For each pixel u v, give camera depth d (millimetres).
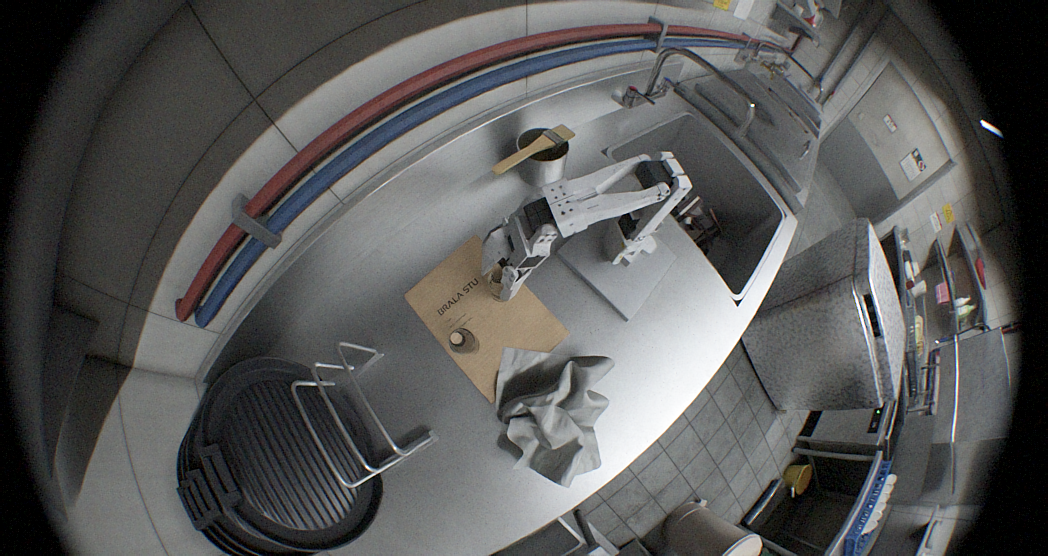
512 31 297
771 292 1111
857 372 442
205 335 302
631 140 598
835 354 574
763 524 811
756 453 1071
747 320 469
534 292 499
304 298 469
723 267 787
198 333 283
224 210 220
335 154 315
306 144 264
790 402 953
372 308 500
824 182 1669
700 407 1193
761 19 378
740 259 672
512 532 385
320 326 494
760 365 1125
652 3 304
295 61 156
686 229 864
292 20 107
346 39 177
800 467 862
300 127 236
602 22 338
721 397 1196
